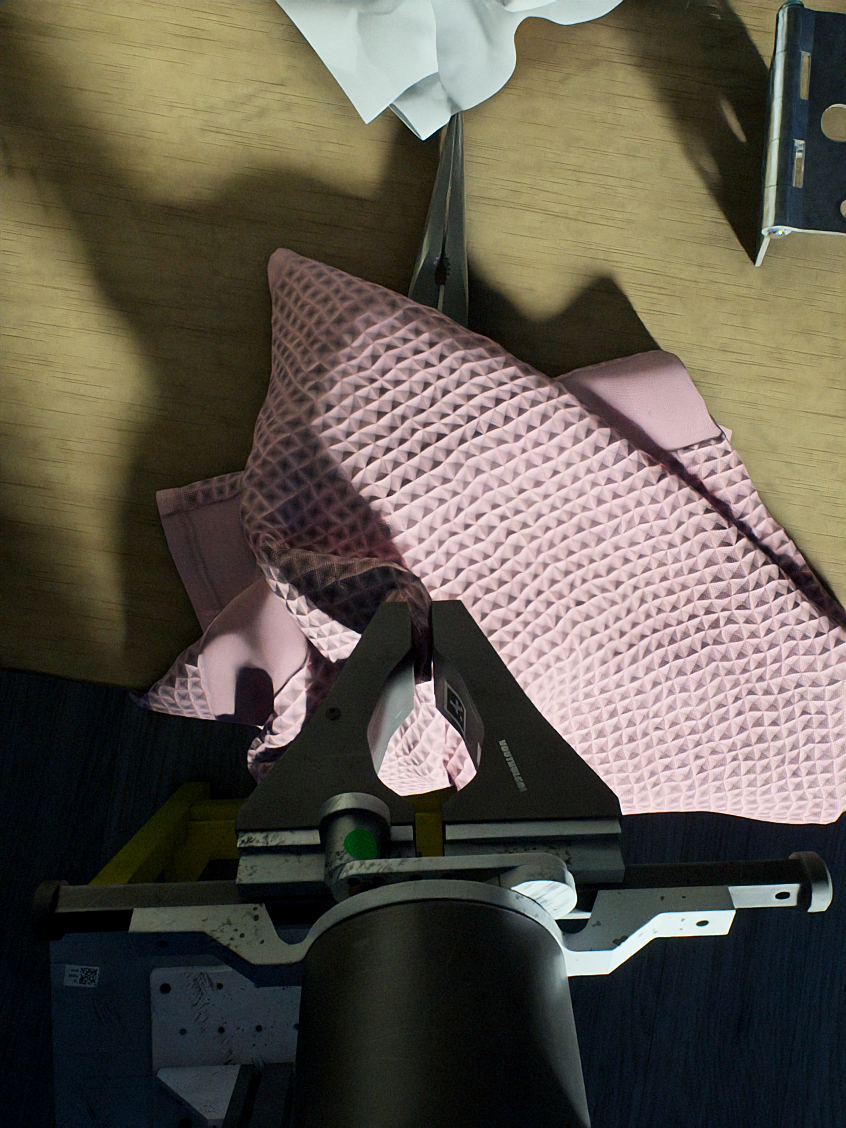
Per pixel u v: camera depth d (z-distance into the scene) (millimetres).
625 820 1207
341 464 301
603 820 207
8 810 1184
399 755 312
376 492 301
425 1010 158
